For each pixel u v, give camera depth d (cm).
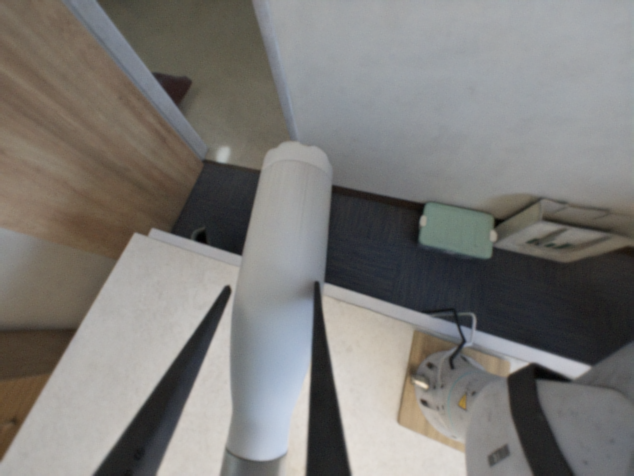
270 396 14.2
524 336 120.5
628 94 64.0
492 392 19.6
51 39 92.2
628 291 120.7
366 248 148.3
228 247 149.9
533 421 14.8
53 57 93.9
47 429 58.0
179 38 261.6
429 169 114.9
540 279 128.4
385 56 74.7
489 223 126.6
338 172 141.5
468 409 32.4
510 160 95.4
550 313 122.3
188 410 55.0
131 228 142.3
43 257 118.8
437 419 43.6
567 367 48.0
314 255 17.6
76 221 114.0
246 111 206.2
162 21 279.6
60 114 99.7
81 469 53.9
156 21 281.6
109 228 129.8
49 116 96.6
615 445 11.5
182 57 248.2
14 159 89.8
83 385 60.5
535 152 88.7
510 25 59.0
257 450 13.5
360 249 148.7
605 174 87.8
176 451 52.5
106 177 122.6
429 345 51.3
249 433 13.8
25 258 112.4
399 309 56.3
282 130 192.5
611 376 13.0
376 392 50.9
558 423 13.7
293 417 51.5
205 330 14.0
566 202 106.4
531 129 81.2
